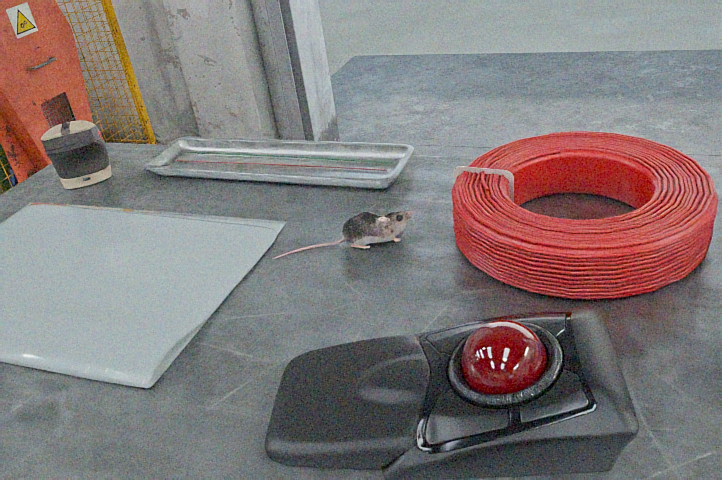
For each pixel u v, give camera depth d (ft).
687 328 1.582
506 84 10.563
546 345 1.385
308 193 2.433
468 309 1.749
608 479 1.265
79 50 9.298
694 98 9.162
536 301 1.740
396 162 2.533
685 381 1.445
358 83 11.543
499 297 1.775
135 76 9.195
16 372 1.774
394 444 1.320
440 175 2.416
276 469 1.388
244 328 1.806
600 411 1.237
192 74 8.346
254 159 2.733
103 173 2.769
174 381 1.662
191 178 2.679
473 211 1.850
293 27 7.906
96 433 1.545
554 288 1.712
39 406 1.649
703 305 1.643
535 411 1.268
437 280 1.876
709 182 1.819
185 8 7.859
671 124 8.570
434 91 10.722
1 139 7.054
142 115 9.125
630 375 1.480
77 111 7.677
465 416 1.310
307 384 1.520
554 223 1.748
